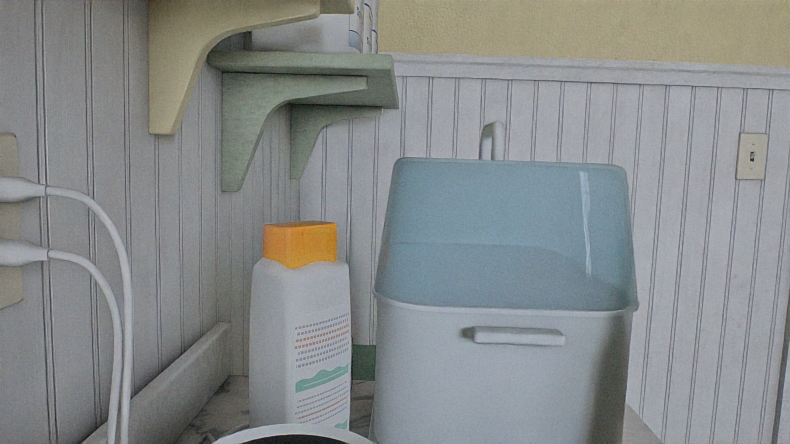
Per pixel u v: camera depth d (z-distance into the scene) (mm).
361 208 1425
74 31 442
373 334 1459
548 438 399
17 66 378
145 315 585
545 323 390
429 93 1392
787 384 1431
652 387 1461
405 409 405
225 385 709
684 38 1367
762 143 1384
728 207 1408
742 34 1363
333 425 451
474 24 1373
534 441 399
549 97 1388
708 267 1425
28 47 388
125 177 533
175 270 659
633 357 1453
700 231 1416
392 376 410
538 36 1373
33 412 406
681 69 1358
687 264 1425
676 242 1420
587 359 392
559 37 1372
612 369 399
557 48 1375
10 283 371
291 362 415
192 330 719
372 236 1432
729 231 1414
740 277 1426
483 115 1396
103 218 341
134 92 544
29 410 402
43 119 408
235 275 897
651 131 1392
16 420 388
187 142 682
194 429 593
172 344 656
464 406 397
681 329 1443
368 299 1450
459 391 396
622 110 1388
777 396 1455
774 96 1377
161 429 529
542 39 1374
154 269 603
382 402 421
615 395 403
